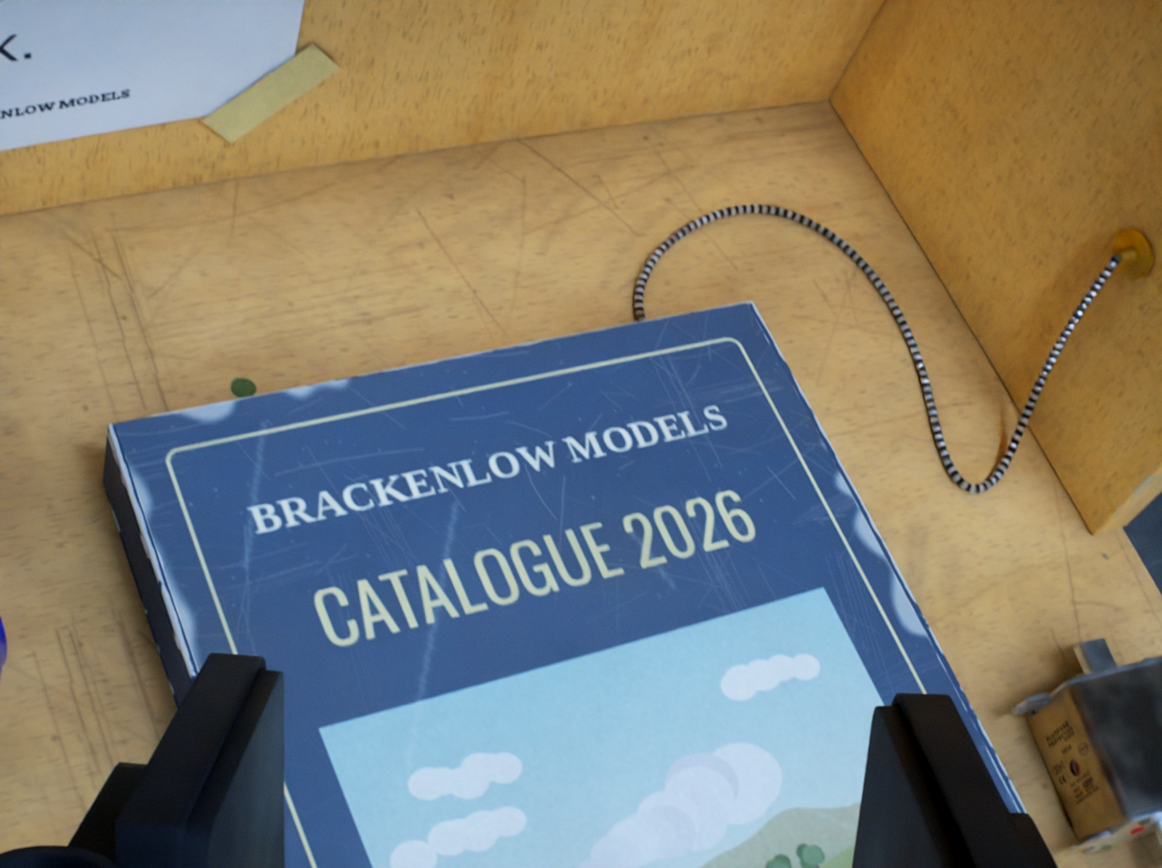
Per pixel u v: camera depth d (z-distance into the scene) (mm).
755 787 474
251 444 490
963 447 608
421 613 475
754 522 524
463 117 605
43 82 503
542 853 446
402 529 488
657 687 483
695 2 600
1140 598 593
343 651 462
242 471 484
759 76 656
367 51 554
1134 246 552
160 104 533
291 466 490
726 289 618
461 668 469
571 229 613
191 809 134
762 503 529
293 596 467
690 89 645
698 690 486
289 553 474
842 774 483
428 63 572
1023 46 582
